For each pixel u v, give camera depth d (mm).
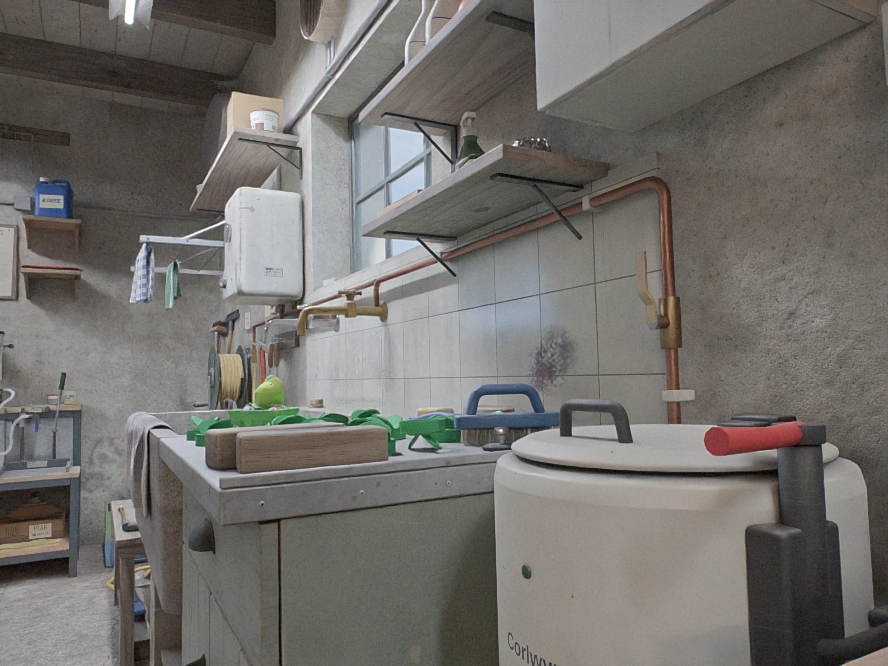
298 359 2620
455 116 1426
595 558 485
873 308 683
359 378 1990
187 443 1092
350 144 2538
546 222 1125
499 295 1302
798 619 427
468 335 1409
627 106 888
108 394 3959
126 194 4081
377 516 699
